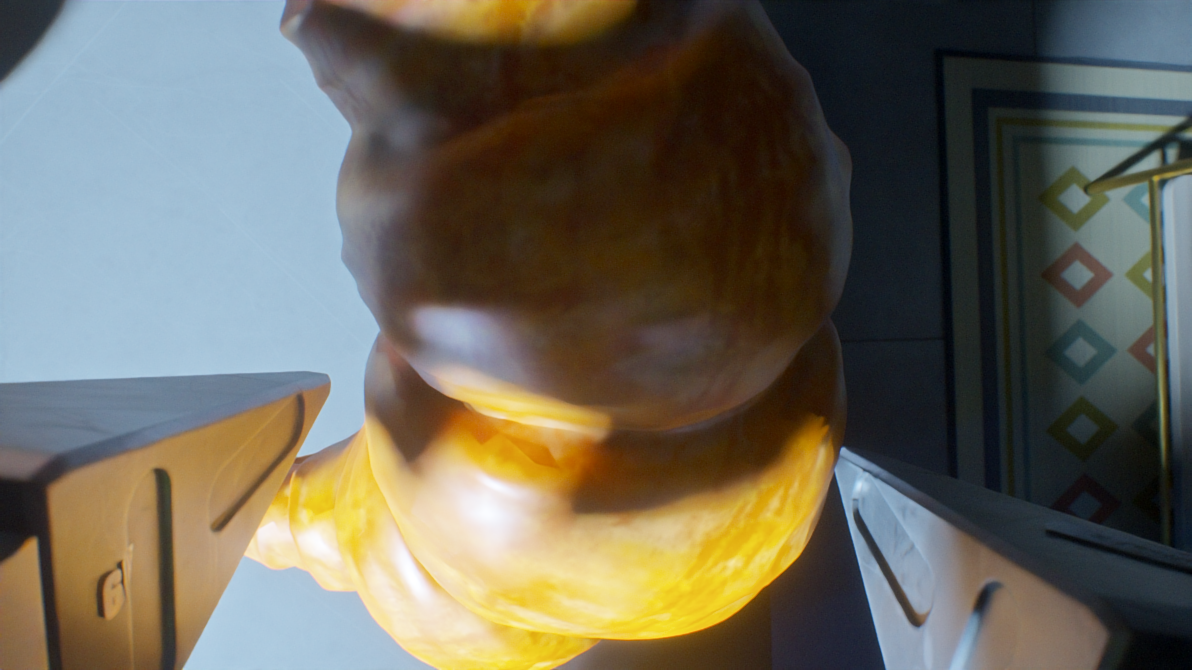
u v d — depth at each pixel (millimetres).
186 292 279
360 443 120
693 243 64
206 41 282
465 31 63
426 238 66
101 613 61
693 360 70
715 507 87
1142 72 1339
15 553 50
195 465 73
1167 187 1179
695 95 64
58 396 73
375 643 290
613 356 68
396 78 66
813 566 1194
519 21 64
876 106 1233
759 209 65
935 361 1246
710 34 66
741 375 74
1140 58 1344
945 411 1248
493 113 64
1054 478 1284
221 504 82
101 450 59
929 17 1257
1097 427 1304
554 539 84
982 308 1261
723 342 70
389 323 78
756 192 65
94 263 273
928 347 1244
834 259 76
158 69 278
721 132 64
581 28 65
